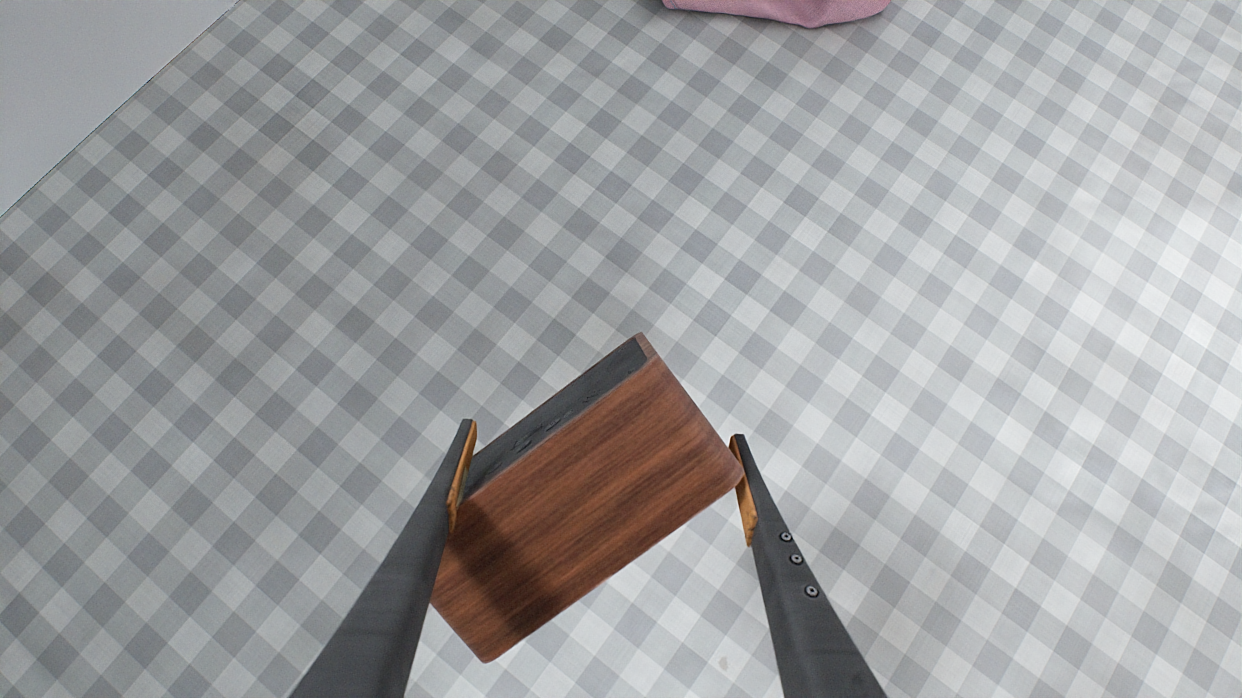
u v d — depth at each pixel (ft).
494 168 1.615
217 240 1.547
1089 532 1.418
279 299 1.512
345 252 1.547
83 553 1.354
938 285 1.563
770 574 0.533
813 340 1.518
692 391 1.480
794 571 0.525
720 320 1.526
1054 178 1.650
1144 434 1.479
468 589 0.611
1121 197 1.641
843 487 1.431
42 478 1.392
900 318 1.538
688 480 0.603
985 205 1.623
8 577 1.336
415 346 1.491
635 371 0.595
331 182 1.595
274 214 1.569
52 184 1.576
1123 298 1.567
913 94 1.704
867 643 1.348
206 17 1.683
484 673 1.315
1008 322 1.543
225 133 1.624
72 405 1.435
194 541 1.367
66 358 1.463
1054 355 1.524
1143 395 1.504
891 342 1.522
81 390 1.445
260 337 1.487
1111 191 1.645
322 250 1.547
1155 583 1.392
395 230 1.565
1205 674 1.344
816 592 0.504
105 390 1.446
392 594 0.476
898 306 1.546
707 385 1.484
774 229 1.590
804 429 1.463
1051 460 1.458
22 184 1.547
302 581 1.352
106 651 1.305
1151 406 1.497
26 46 1.376
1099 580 1.391
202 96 1.651
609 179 1.615
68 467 1.400
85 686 1.287
